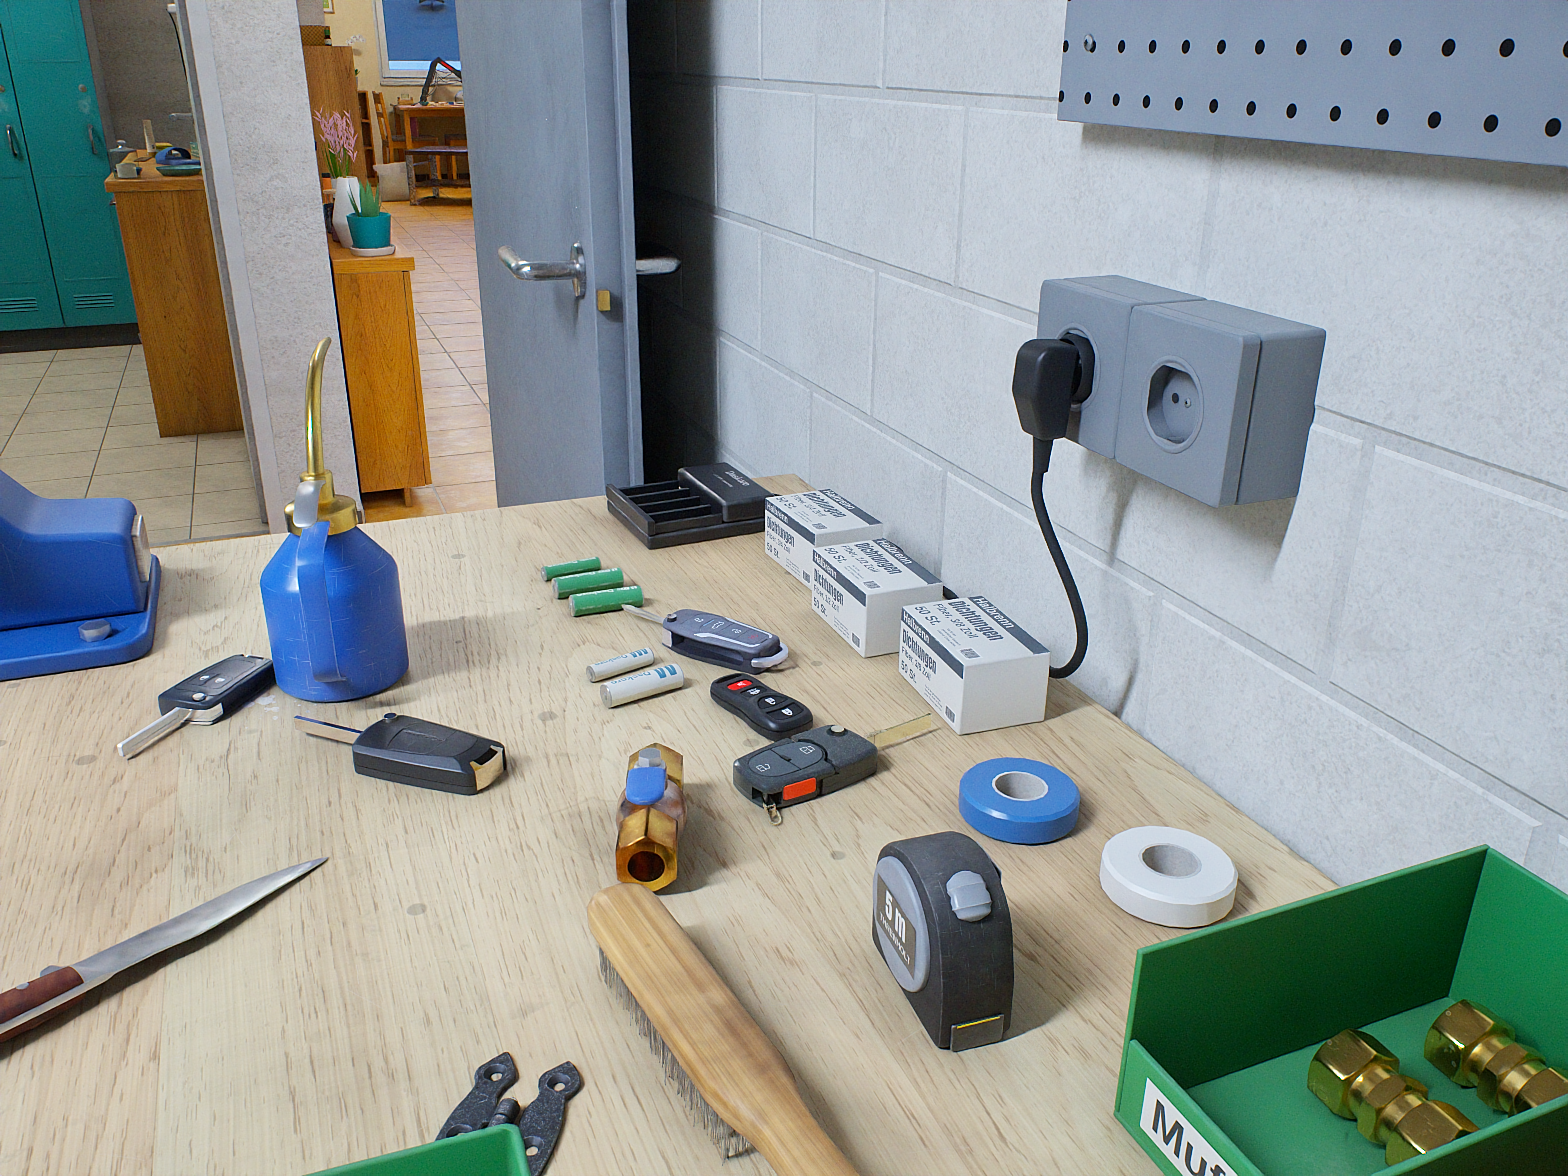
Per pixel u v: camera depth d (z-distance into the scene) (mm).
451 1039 495
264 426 3325
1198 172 640
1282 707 638
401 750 664
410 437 3678
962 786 639
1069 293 675
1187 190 649
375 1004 513
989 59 802
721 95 1251
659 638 831
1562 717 494
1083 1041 496
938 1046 490
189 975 528
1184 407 616
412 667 790
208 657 801
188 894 578
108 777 670
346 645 734
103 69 5728
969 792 632
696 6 1281
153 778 669
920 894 485
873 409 1033
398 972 530
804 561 908
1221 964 450
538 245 1505
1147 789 666
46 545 790
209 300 4293
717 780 671
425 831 626
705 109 1299
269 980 525
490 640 827
